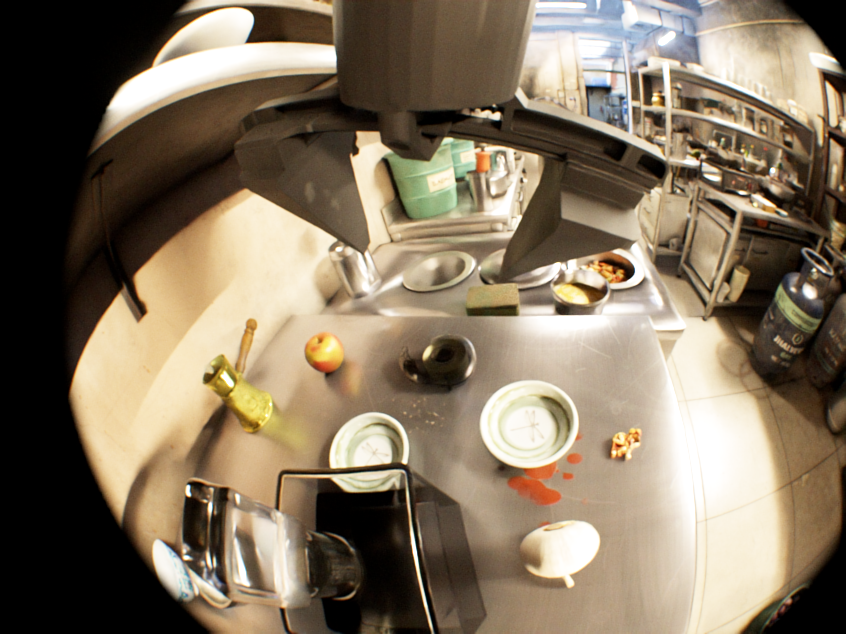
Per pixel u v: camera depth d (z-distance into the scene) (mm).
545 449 229
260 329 420
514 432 250
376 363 360
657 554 127
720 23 809
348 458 239
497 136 77
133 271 128
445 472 233
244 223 364
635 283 500
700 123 2399
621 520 166
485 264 628
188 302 251
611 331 343
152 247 164
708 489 652
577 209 75
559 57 3412
